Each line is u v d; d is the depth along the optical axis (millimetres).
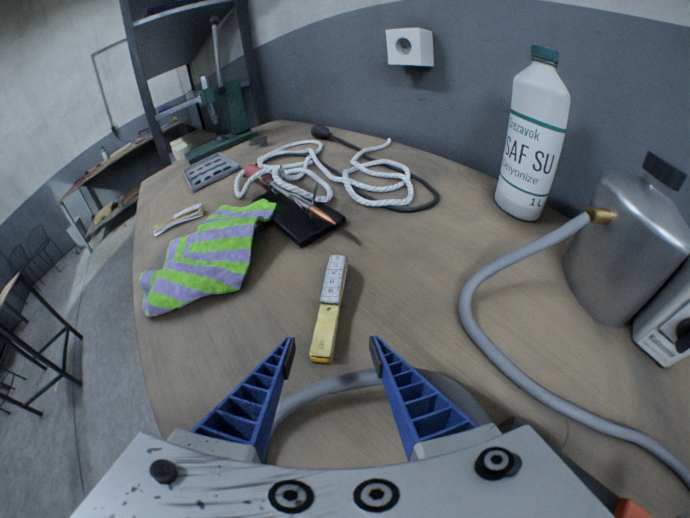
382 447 135
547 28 147
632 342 120
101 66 1416
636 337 114
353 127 642
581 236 181
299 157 510
